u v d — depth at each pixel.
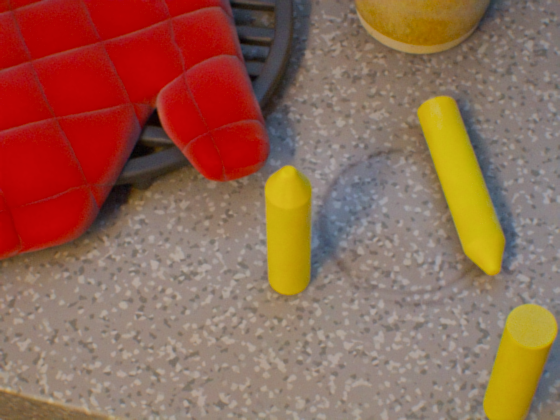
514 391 0.546
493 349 0.608
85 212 0.617
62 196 0.615
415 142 0.661
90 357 0.608
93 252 0.634
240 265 0.630
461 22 0.664
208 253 0.633
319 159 0.657
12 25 0.657
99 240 0.637
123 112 0.636
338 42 0.690
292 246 0.584
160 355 0.608
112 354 0.609
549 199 0.645
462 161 0.633
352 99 0.673
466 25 0.670
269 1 0.681
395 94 0.674
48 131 0.628
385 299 0.621
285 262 0.596
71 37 0.653
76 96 0.638
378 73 0.681
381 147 0.660
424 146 0.660
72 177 0.619
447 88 0.676
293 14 0.678
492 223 0.619
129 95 0.640
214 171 0.621
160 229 0.639
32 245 0.617
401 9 0.650
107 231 0.639
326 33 0.693
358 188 0.649
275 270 0.606
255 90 0.655
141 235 0.638
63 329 0.615
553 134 0.662
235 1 0.682
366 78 0.679
